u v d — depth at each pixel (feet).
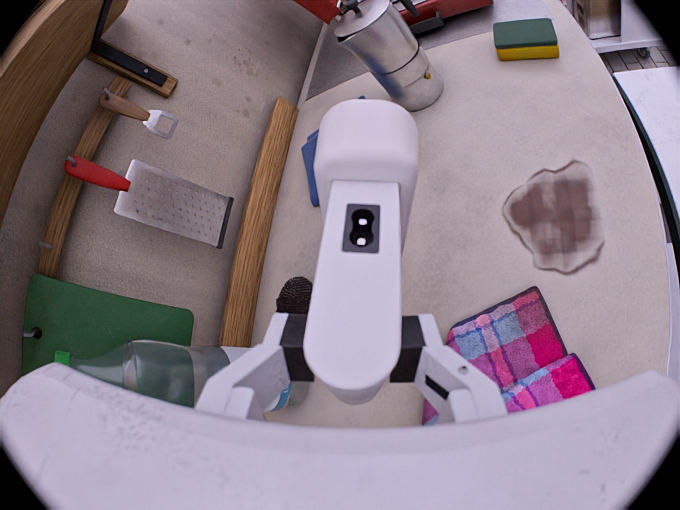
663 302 0.447
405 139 0.329
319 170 0.344
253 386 0.232
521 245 0.821
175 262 1.317
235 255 1.541
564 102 0.779
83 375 0.169
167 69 1.213
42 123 0.716
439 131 1.139
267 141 1.714
